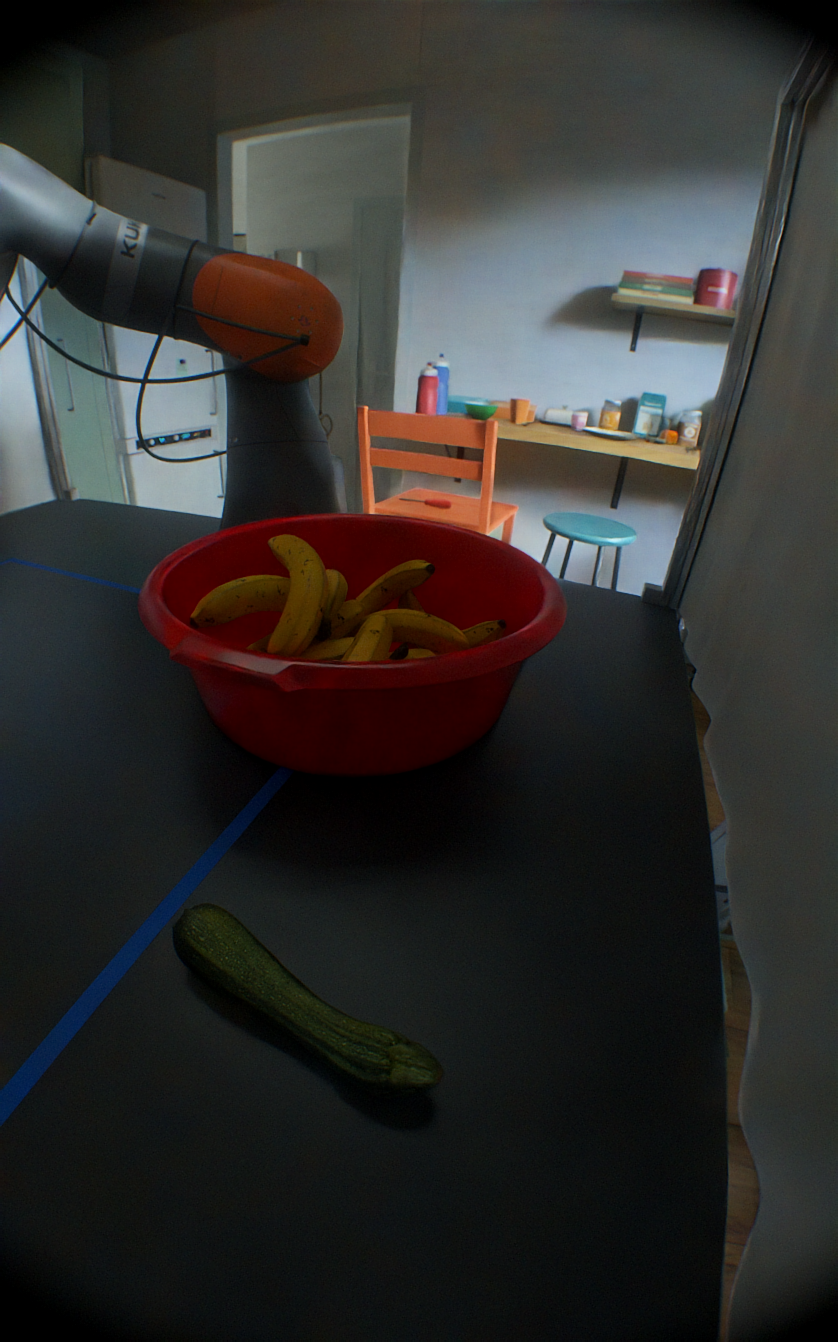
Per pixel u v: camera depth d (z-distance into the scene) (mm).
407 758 407
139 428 622
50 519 1029
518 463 2067
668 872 365
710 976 293
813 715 295
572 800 426
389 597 605
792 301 454
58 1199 168
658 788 444
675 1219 182
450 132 1493
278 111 1589
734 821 390
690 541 751
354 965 292
